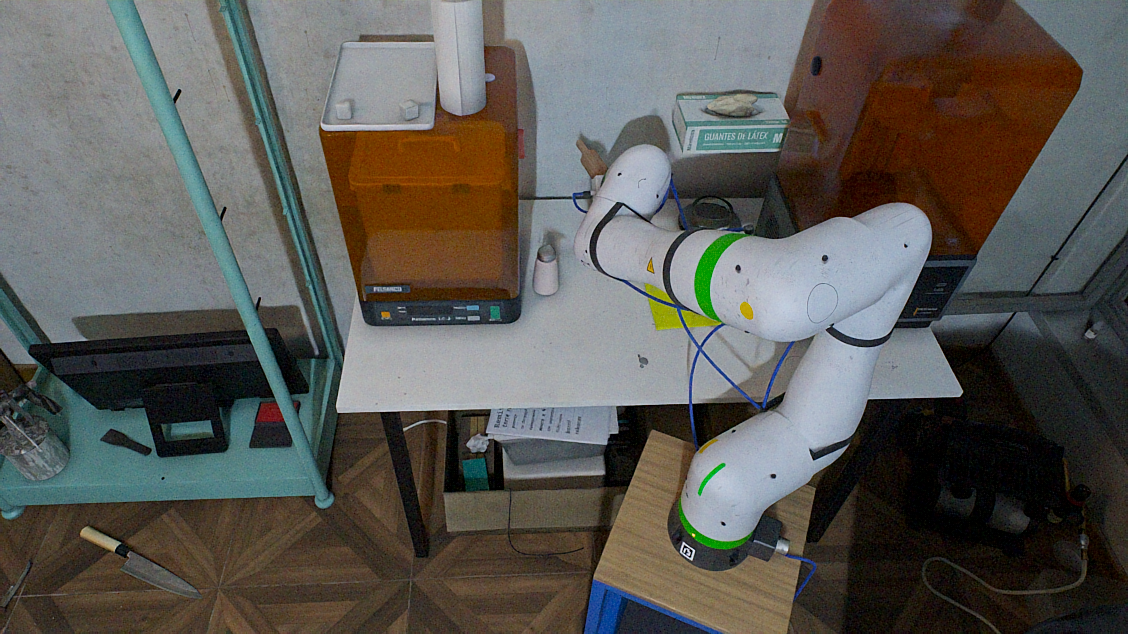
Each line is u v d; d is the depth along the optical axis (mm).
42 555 1905
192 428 2019
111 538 1921
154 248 1919
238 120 1657
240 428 2024
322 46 1540
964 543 2020
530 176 1817
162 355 1796
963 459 1899
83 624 1794
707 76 1642
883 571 1958
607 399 1414
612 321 1550
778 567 1301
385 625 1817
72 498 1937
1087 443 2025
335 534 1971
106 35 1498
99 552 1915
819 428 1178
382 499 2045
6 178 1736
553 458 1956
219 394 1970
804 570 1951
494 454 2035
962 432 1918
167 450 1942
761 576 1289
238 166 1747
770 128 1552
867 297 909
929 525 2016
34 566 1885
